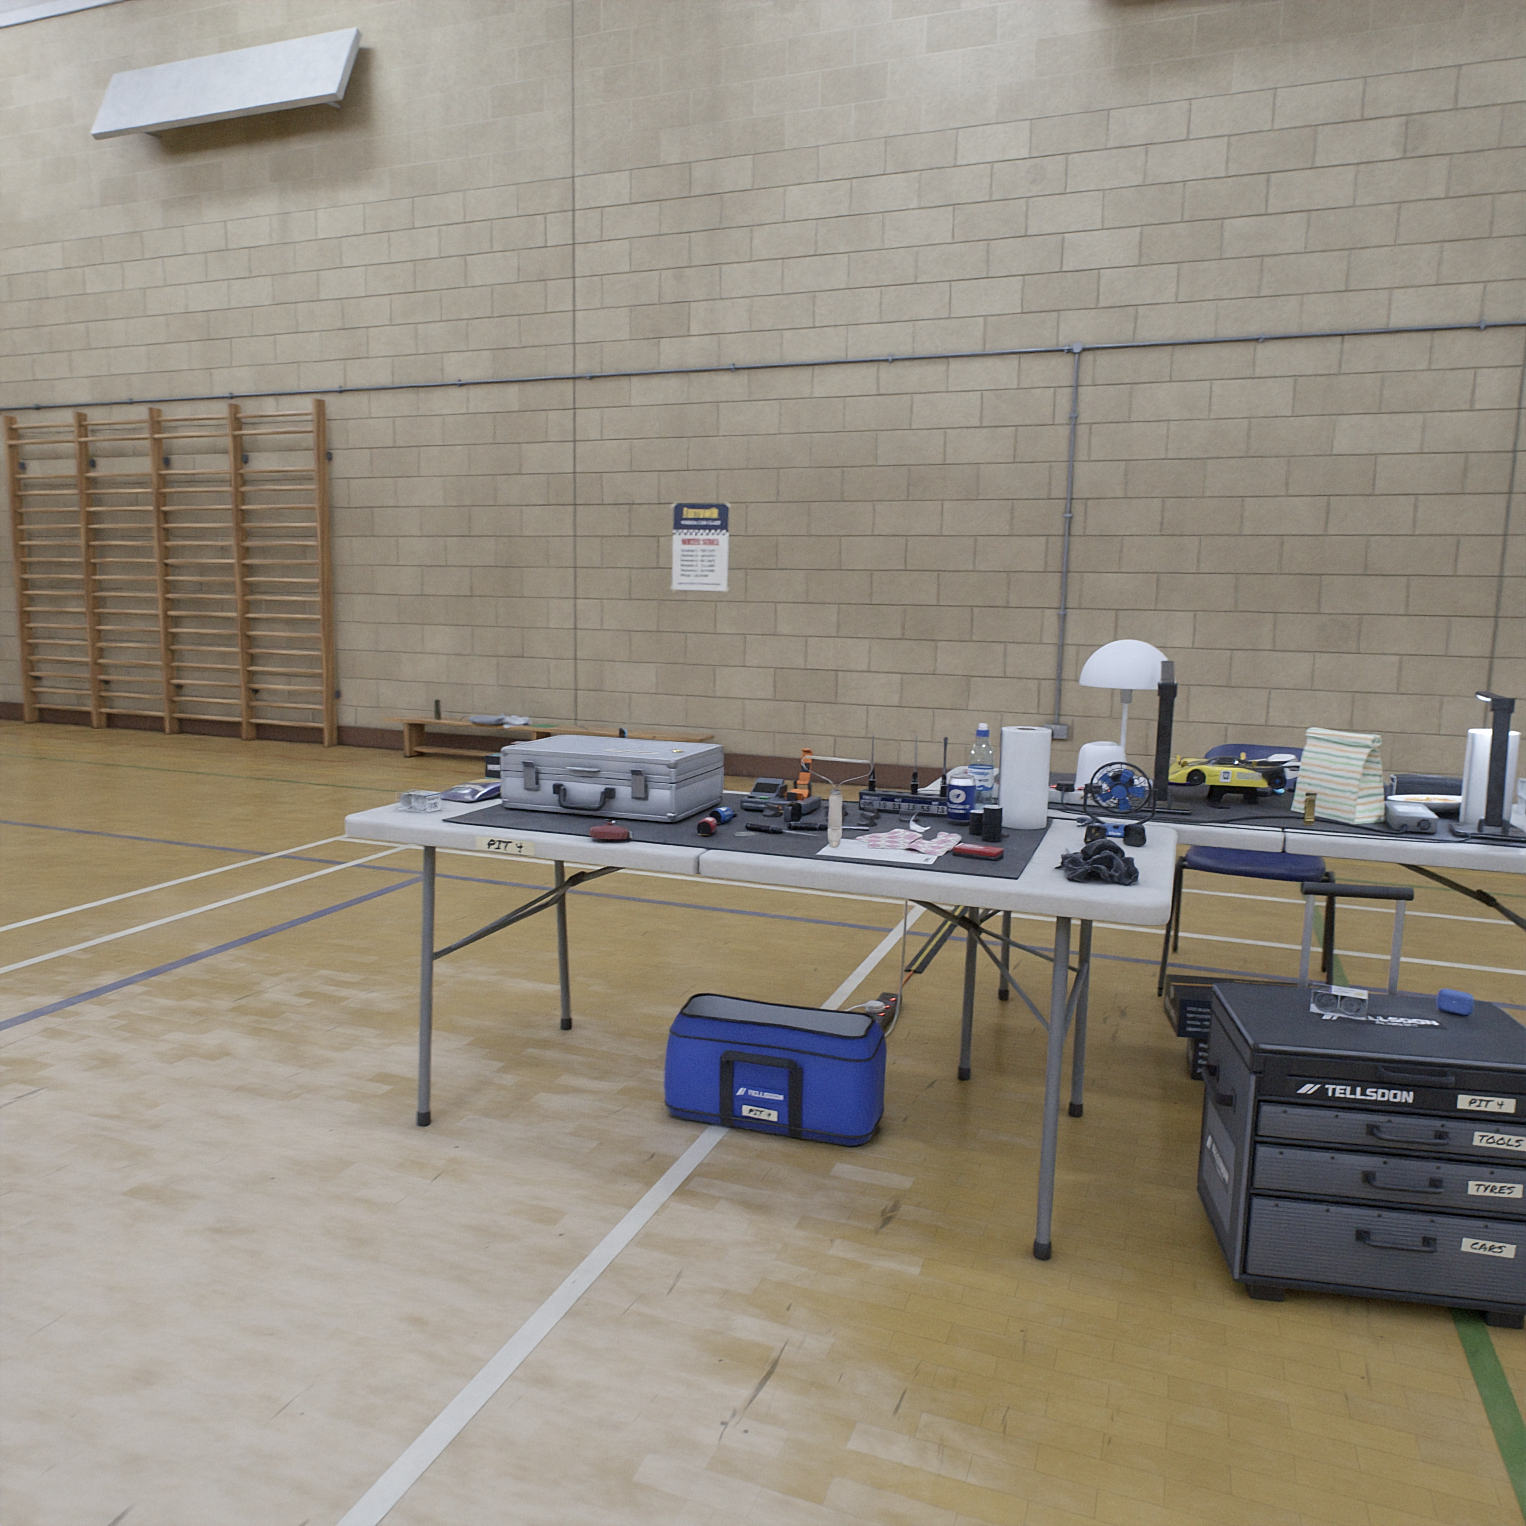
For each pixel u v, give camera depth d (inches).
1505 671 252.45
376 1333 77.53
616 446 321.53
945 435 289.02
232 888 191.23
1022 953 163.90
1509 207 241.46
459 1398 71.38
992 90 274.64
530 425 330.29
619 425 320.38
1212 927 178.91
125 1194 94.62
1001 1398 72.34
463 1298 81.55
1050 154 271.87
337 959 155.61
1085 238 271.52
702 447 312.47
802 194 293.95
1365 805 110.78
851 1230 91.25
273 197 351.70
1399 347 251.73
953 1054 126.99
